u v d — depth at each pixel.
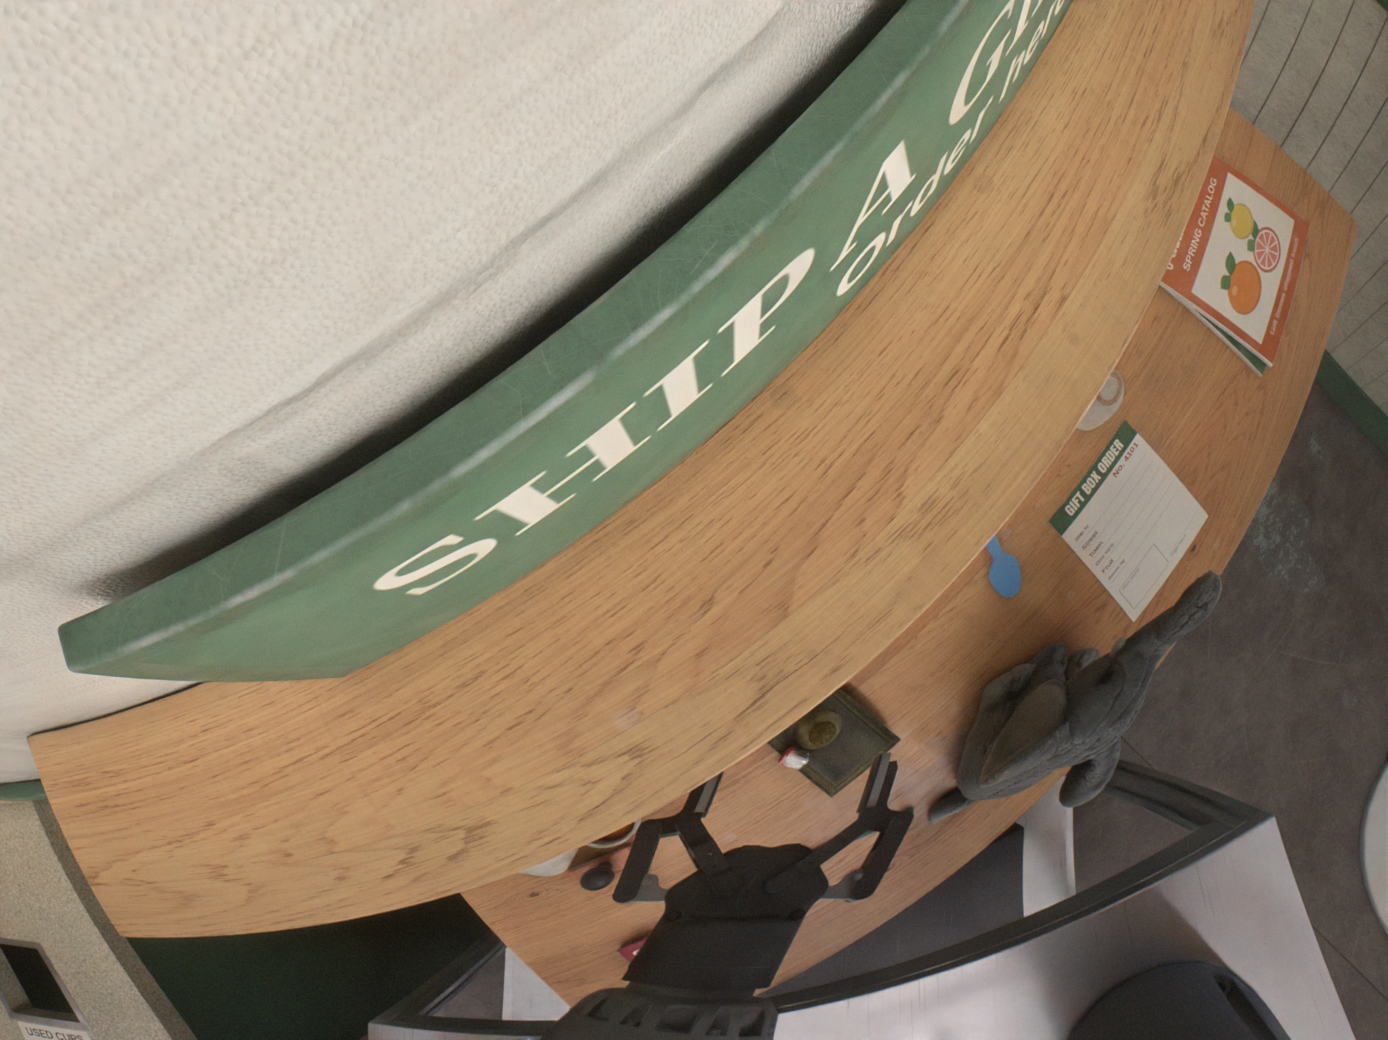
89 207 0.110
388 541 0.159
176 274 0.125
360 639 0.210
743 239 0.169
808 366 0.277
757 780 0.311
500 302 0.180
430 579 0.196
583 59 0.149
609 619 0.230
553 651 0.227
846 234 0.217
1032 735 0.132
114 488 0.148
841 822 0.217
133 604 0.151
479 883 0.136
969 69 0.218
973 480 0.197
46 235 0.109
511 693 0.218
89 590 0.170
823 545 0.214
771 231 0.173
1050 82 0.302
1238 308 0.319
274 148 0.122
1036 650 0.252
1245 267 0.338
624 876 0.134
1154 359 0.382
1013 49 0.255
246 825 0.184
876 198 0.218
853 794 0.242
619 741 0.182
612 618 0.230
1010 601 0.318
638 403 0.189
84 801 0.198
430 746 0.206
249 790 0.202
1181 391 0.331
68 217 0.109
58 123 0.101
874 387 0.253
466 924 0.453
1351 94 0.310
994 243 0.266
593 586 0.245
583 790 0.167
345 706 0.233
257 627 0.160
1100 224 0.236
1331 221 0.241
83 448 0.137
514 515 0.194
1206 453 0.252
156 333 0.130
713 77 0.178
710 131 0.191
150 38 0.102
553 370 0.166
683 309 0.167
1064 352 0.209
